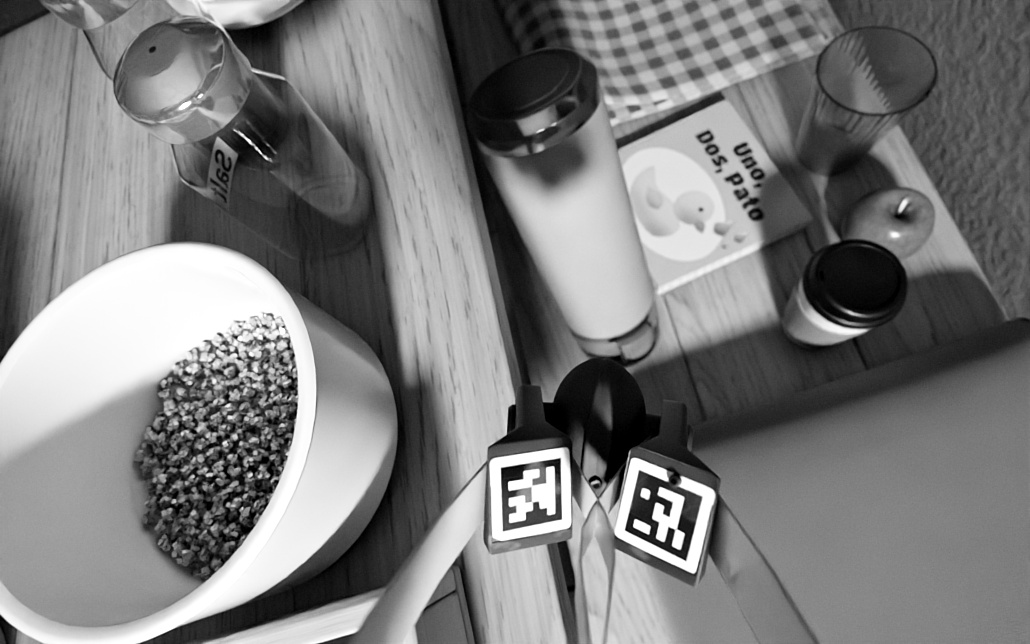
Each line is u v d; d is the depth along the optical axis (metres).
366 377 0.160
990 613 0.301
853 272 0.357
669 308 0.481
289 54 0.254
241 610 0.178
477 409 0.184
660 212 0.491
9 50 0.295
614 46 0.566
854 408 0.356
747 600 0.089
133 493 0.176
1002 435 0.328
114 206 0.244
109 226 0.241
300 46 0.255
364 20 0.252
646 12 0.576
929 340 0.433
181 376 0.189
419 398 0.189
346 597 0.162
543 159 0.283
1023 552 0.307
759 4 0.547
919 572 0.313
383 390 0.171
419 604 0.085
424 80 0.234
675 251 0.477
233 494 0.180
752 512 0.340
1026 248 0.425
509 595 0.164
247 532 0.167
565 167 0.289
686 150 0.506
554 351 0.487
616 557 0.426
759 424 0.371
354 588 0.173
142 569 0.157
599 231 0.331
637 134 0.542
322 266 0.214
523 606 0.163
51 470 0.153
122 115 0.262
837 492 0.334
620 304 0.387
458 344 0.193
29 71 0.286
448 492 0.177
